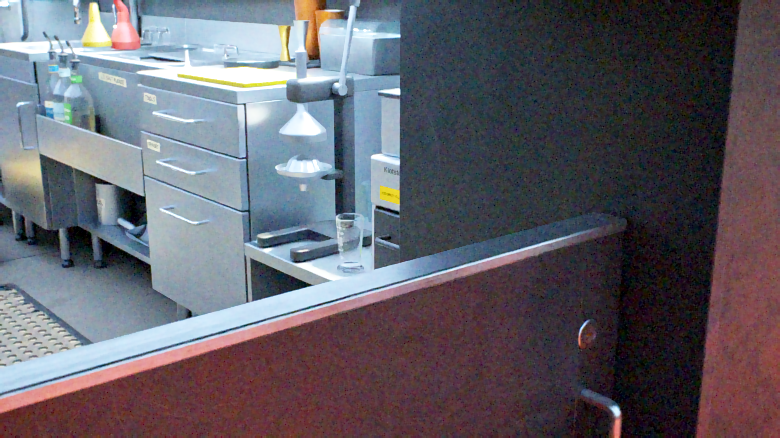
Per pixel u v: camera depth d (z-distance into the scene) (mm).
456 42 942
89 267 3120
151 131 2257
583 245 776
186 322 563
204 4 3096
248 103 1925
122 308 2733
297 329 590
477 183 954
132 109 2574
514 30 877
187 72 2139
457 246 995
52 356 513
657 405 821
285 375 591
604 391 844
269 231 2027
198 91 2030
